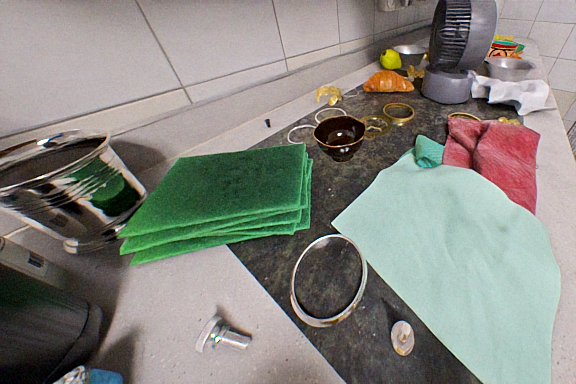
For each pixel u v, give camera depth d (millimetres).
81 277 193
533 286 179
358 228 236
